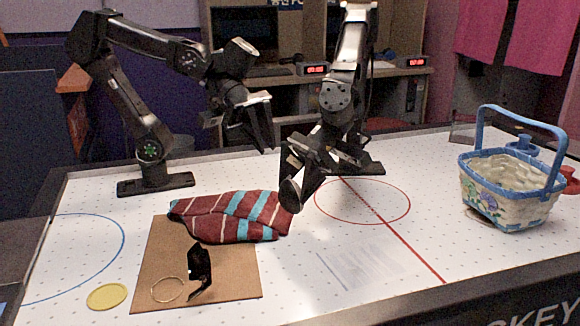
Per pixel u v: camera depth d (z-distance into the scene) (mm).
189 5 2529
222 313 653
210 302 669
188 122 2795
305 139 824
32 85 1713
